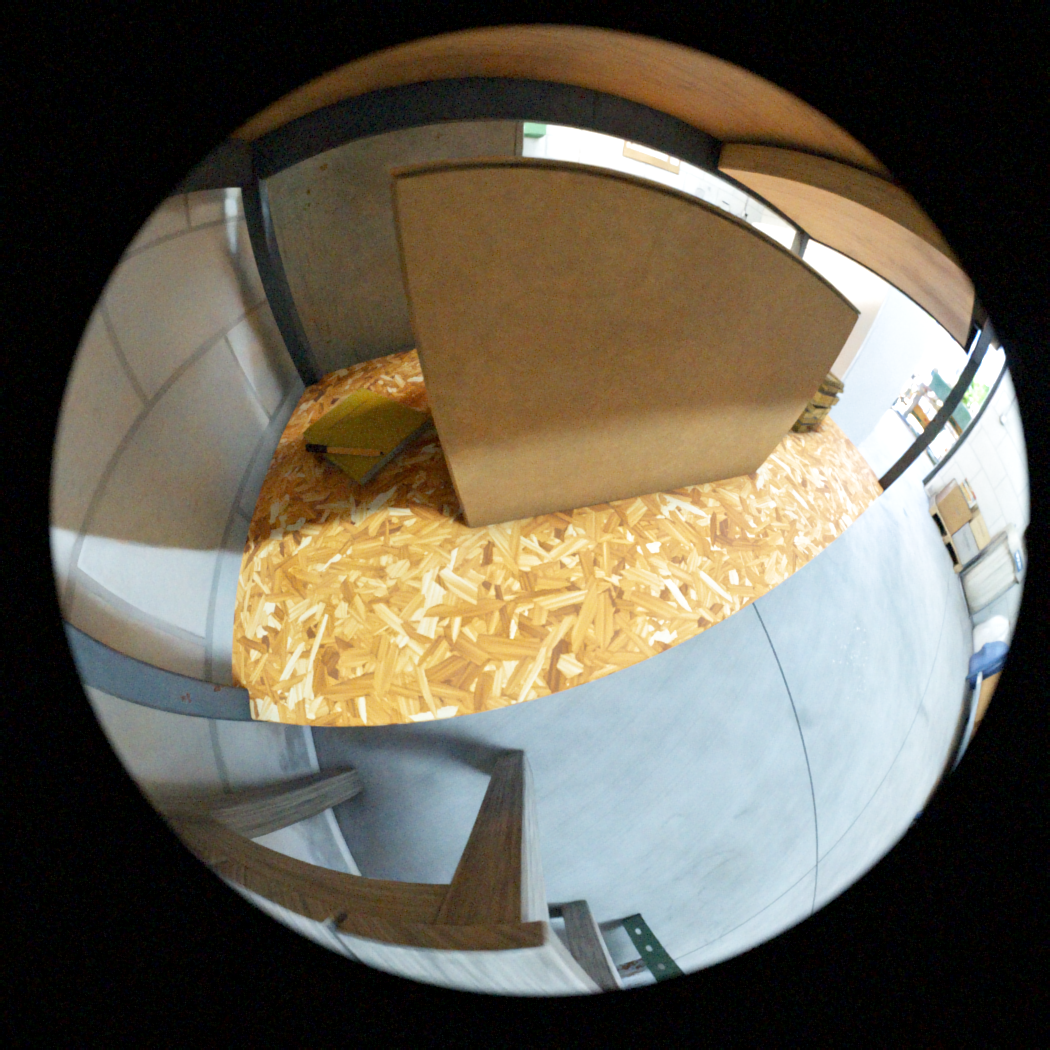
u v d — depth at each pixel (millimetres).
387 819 232
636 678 404
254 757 150
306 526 286
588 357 161
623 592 266
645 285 123
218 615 207
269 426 397
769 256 99
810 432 479
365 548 277
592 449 237
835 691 334
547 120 163
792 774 250
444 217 76
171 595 131
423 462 348
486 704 204
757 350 172
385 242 371
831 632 419
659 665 415
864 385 527
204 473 221
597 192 75
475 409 175
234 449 292
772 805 219
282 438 377
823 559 533
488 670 221
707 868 161
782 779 250
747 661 408
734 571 280
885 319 296
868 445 967
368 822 219
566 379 172
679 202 78
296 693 179
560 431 211
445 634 236
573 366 165
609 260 109
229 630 219
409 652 223
